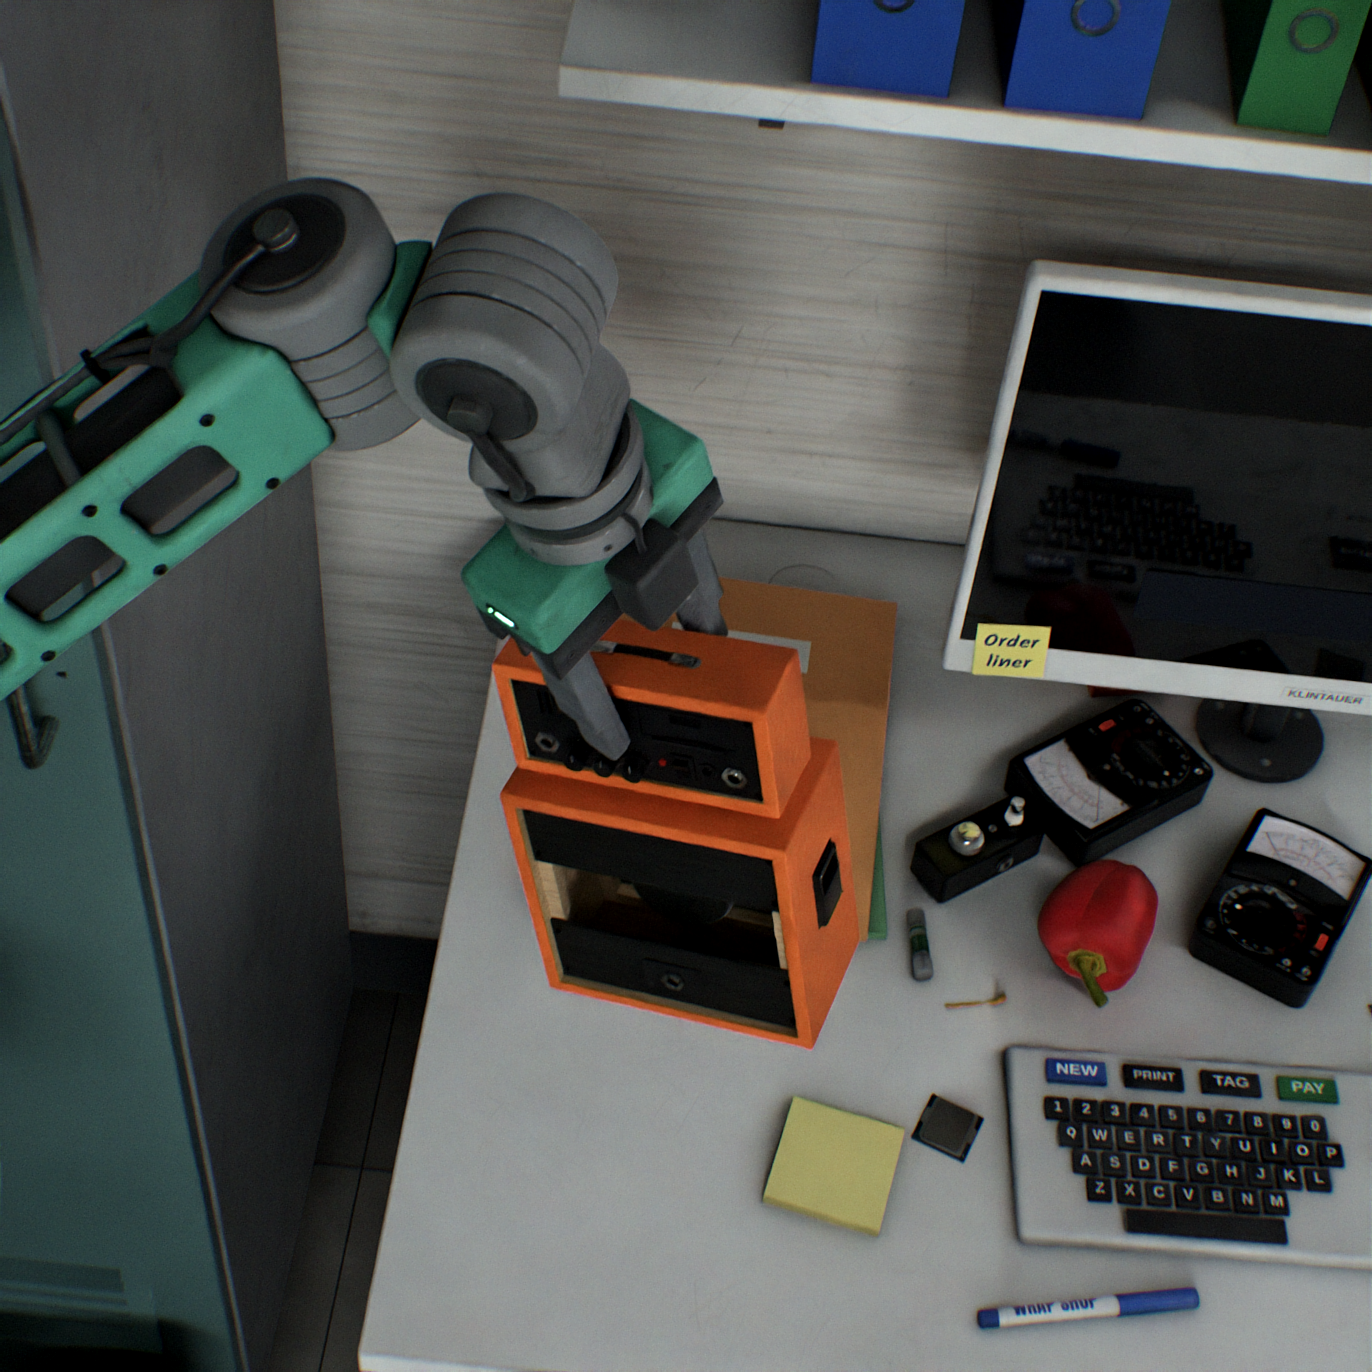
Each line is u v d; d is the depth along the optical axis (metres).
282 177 1.526
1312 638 1.430
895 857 1.526
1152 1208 1.333
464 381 0.762
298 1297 2.046
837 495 1.731
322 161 1.535
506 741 1.574
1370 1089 1.405
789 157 1.502
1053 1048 1.424
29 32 0.969
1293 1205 1.341
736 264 1.573
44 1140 1.591
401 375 0.775
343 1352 2.012
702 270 1.579
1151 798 1.535
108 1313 1.787
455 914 1.463
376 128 1.511
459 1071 1.378
